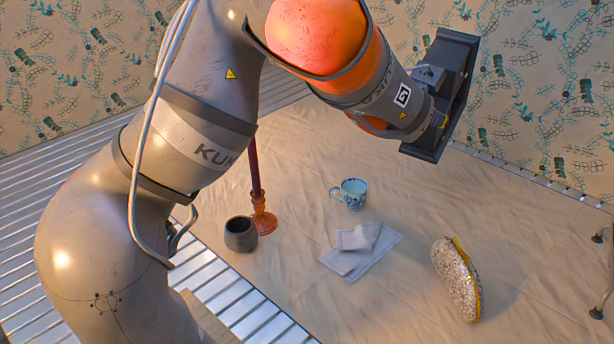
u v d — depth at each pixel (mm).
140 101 1810
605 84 1163
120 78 1715
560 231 1205
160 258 625
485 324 986
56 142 1609
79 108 1652
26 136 1564
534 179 1384
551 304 1023
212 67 561
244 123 578
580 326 977
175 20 599
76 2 1508
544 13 1191
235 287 1082
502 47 1308
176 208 1312
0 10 1371
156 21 1726
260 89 1902
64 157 1533
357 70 558
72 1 1498
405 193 1343
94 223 590
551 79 1251
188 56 565
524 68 1290
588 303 1023
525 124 1360
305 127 1651
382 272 1107
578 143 1275
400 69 778
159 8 1714
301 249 1173
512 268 1108
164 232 670
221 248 1182
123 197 635
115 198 627
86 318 591
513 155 1433
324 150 1531
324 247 1177
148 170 590
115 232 592
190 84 557
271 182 1399
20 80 1483
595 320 988
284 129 1643
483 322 990
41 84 1532
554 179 1372
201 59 561
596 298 1033
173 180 593
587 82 1190
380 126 887
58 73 1556
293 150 1535
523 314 1004
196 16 577
